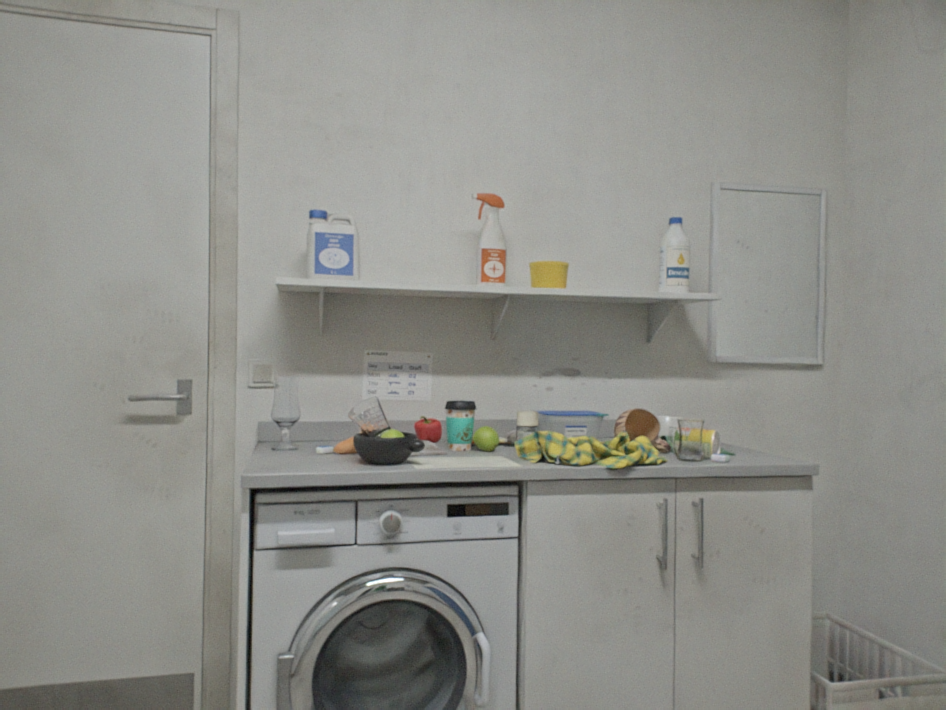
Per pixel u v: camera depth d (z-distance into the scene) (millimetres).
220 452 2211
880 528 2506
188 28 2187
